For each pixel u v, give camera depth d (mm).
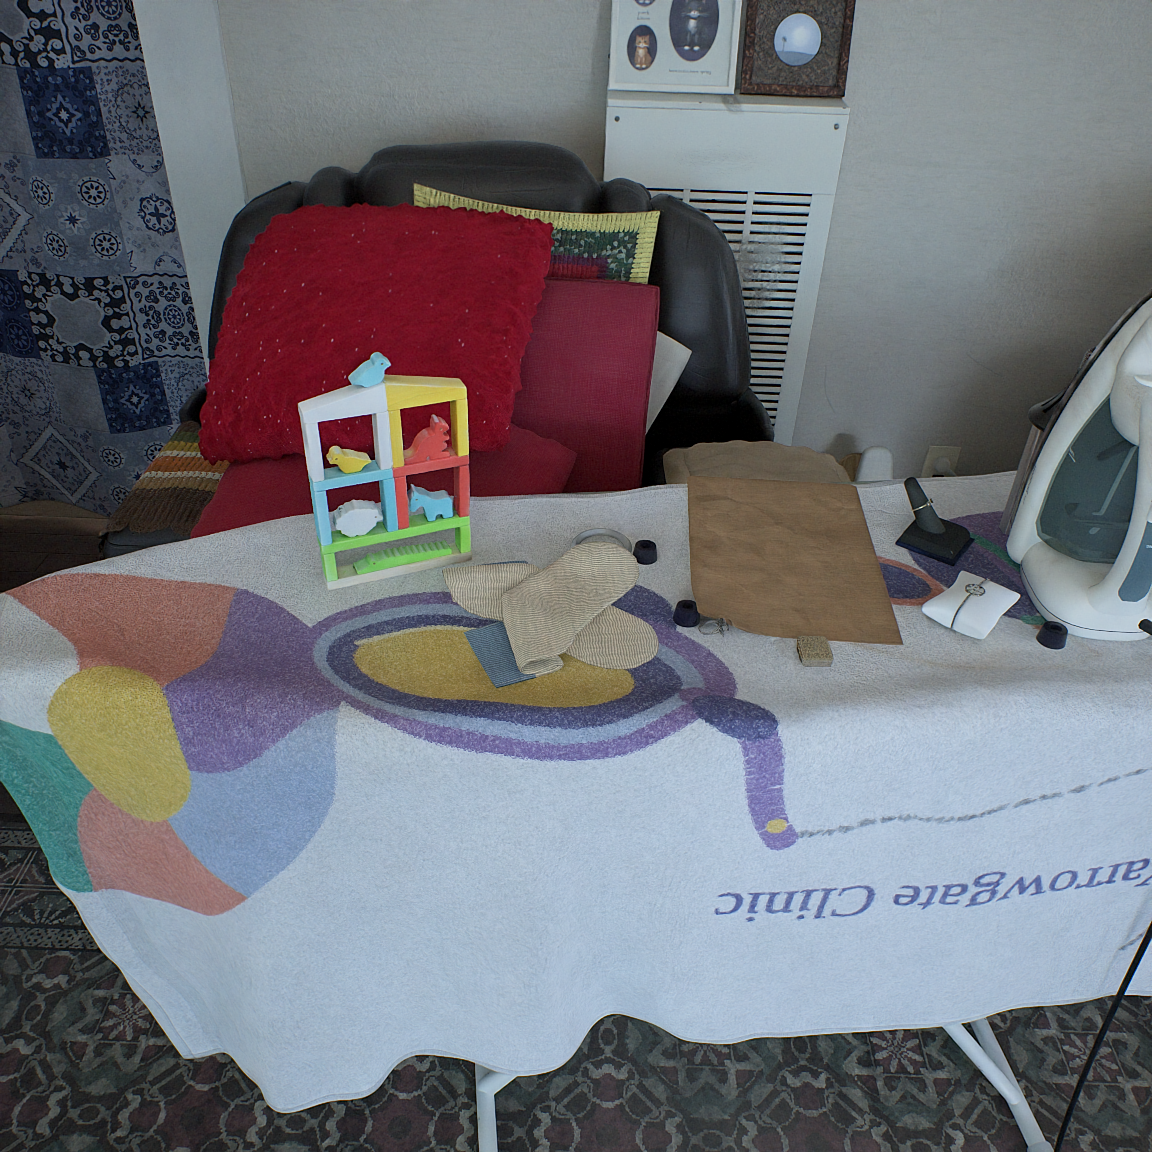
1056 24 1706
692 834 842
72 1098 1428
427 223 1277
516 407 1323
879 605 933
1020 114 1790
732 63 1701
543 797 805
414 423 1133
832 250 1940
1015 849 906
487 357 1159
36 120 2026
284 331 1185
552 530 1024
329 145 1854
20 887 1711
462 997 976
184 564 958
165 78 1777
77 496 2591
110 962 1602
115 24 1974
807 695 827
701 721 790
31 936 1635
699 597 920
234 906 890
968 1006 1059
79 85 2001
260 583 937
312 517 1028
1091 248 1924
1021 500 966
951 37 1722
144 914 970
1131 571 847
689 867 868
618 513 1052
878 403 2125
